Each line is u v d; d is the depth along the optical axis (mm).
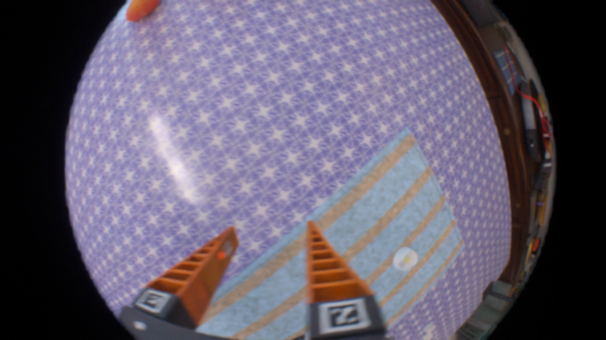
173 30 243
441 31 375
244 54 275
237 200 278
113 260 220
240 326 274
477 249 418
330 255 138
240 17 270
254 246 284
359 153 320
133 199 238
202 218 266
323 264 126
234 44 271
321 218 303
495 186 430
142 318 55
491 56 393
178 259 256
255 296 280
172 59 248
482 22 343
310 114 301
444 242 370
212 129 268
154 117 245
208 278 126
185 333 56
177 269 121
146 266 240
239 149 278
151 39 233
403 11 346
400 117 338
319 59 302
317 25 301
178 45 248
